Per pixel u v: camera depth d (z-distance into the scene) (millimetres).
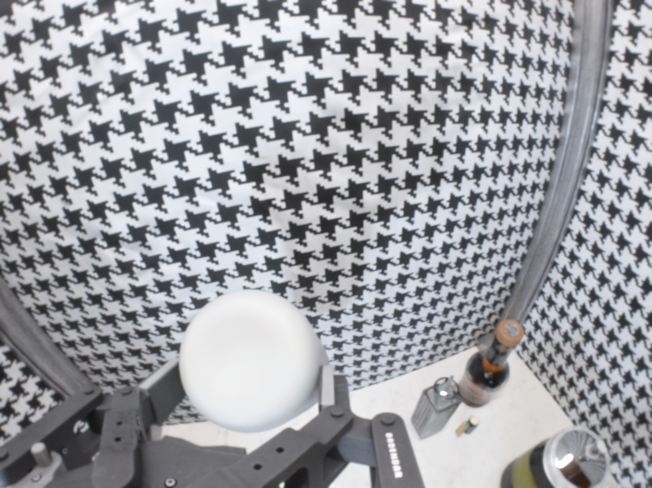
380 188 278
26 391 219
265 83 202
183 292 284
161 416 104
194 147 213
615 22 180
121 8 138
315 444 70
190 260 267
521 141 291
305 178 254
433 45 212
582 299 335
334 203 275
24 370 228
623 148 232
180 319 302
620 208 255
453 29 206
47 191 187
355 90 221
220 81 192
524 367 470
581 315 338
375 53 207
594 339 312
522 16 205
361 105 230
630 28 166
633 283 245
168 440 72
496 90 248
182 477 57
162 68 173
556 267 385
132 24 147
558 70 248
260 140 225
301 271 308
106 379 329
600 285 300
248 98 205
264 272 297
